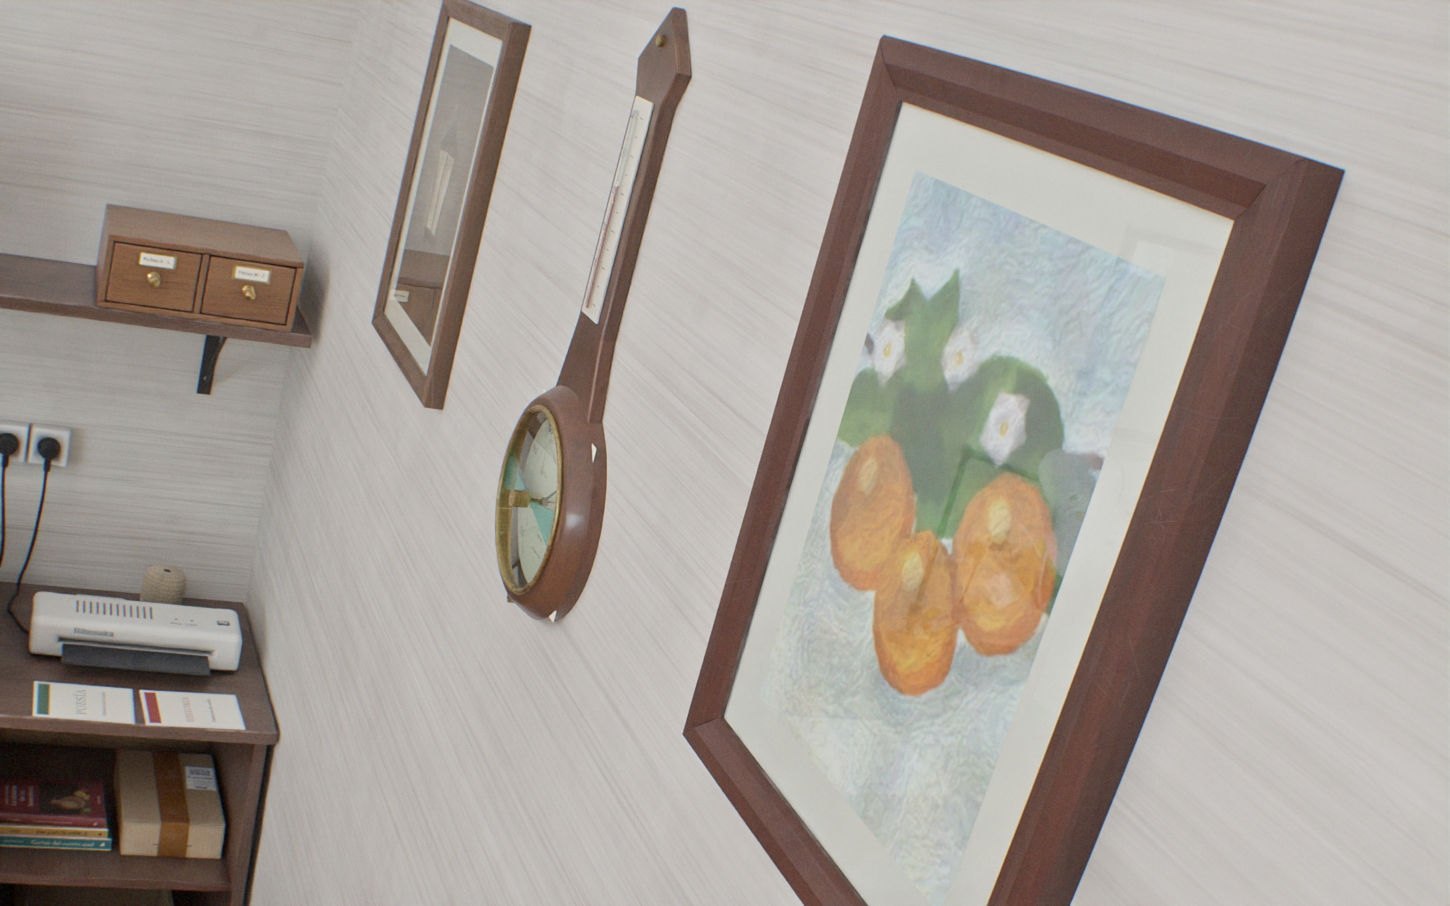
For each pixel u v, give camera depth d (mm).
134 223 2376
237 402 2725
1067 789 712
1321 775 608
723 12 1200
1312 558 625
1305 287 640
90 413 2631
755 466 1075
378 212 2204
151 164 2504
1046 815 723
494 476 1588
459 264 1723
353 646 2066
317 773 2200
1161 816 689
